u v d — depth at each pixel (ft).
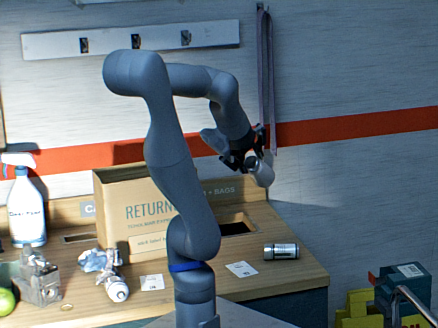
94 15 9.655
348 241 11.651
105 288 8.968
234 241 10.027
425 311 8.611
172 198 7.294
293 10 10.433
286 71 10.632
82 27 9.649
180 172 7.194
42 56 9.526
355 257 11.763
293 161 11.022
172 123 7.016
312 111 10.909
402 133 11.448
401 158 11.555
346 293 10.952
